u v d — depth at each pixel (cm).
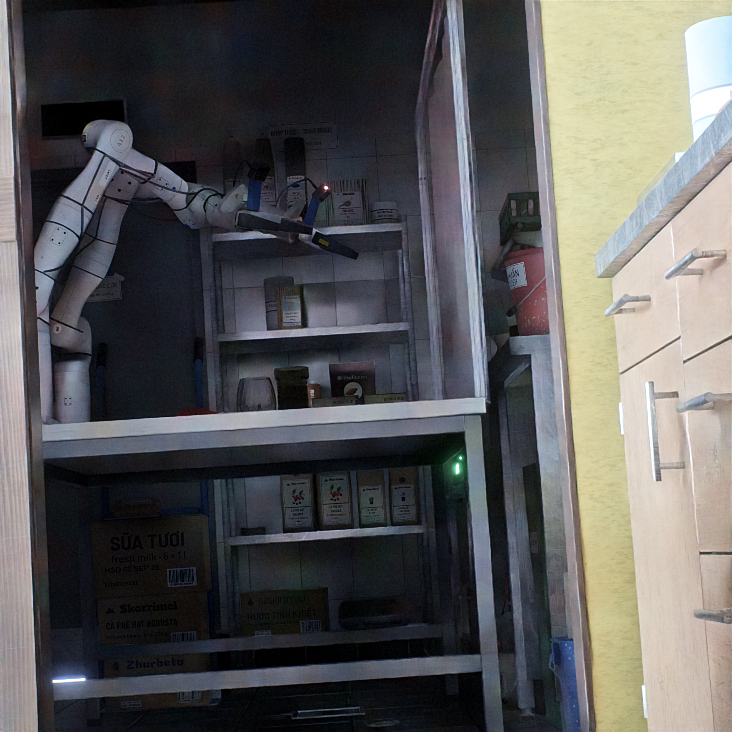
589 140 288.0
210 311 686.8
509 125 697.2
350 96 697.2
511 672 461.2
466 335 408.9
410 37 700.3
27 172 292.8
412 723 434.2
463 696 500.0
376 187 693.5
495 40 700.9
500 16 702.0
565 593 343.2
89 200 396.8
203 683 346.7
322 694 541.0
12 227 279.3
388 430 352.7
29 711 271.7
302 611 636.4
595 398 283.4
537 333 378.8
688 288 222.3
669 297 234.7
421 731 414.2
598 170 287.5
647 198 233.0
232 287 688.0
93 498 686.0
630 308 260.9
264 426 351.4
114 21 698.7
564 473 287.1
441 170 461.1
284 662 672.7
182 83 696.5
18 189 285.2
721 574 213.7
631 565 280.6
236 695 557.9
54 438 350.5
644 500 263.0
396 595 676.4
